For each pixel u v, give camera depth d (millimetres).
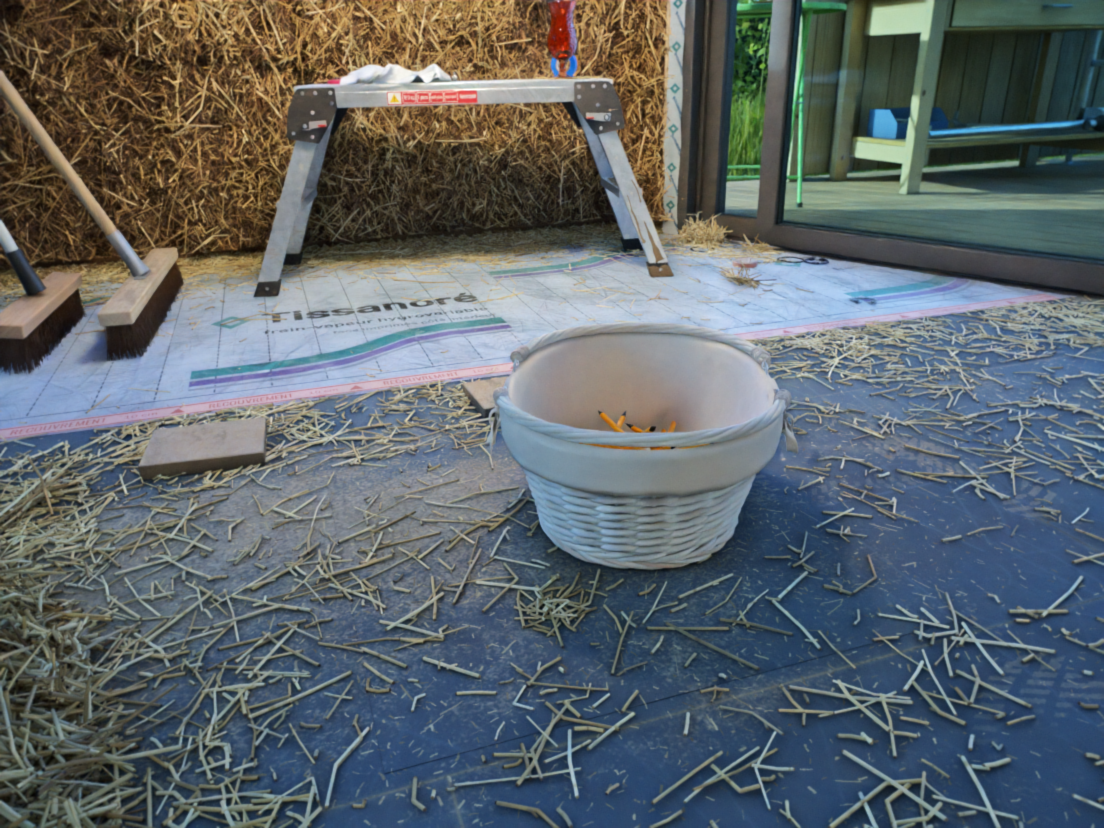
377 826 631
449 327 1842
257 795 657
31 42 2124
